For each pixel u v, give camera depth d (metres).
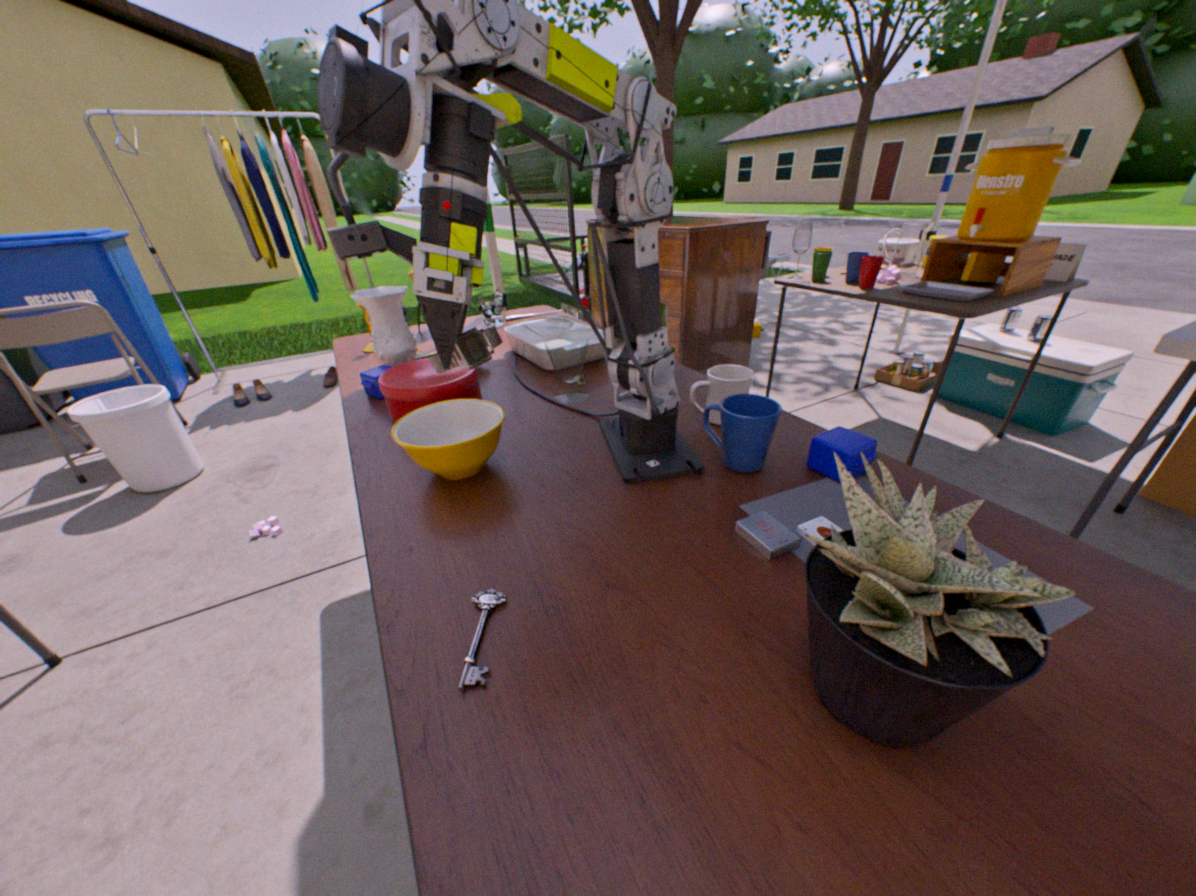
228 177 3.016
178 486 2.164
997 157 1.551
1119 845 0.300
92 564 1.712
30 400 2.076
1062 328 3.619
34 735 1.159
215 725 1.161
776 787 0.338
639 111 0.484
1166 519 1.661
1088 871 0.290
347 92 0.324
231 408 2.963
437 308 0.380
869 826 0.315
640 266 0.579
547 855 0.309
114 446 1.971
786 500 0.635
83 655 1.362
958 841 0.306
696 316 2.266
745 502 0.636
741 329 2.442
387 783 1.028
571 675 0.422
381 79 0.338
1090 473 1.926
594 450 0.780
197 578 1.622
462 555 0.569
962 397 2.509
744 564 0.534
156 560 1.715
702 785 0.341
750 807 0.328
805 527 0.567
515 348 1.239
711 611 0.478
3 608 1.222
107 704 1.223
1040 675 0.402
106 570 1.680
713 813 0.325
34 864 0.929
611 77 0.453
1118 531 1.619
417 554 0.574
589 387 1.025
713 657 0.432
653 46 6.497
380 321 1.048
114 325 2.166
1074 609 0.460
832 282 1.995
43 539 1.857
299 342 4.220
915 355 2.922
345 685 1.240
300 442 2.502
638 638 0.453
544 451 0.785
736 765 0.351
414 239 0.413
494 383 1.073
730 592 0.499
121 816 0.996
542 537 0.591
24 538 1.869
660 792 0.338
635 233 0.559
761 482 0.676
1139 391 2.582
